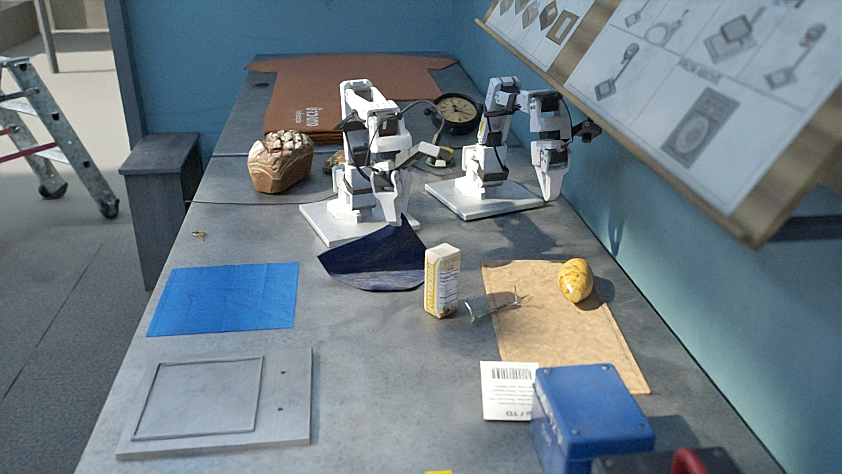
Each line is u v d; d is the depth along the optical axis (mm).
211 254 1214
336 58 2670
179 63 2754
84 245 3018
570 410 707
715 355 930
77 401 2090
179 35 2710
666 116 681
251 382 880
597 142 1314
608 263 1196
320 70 2484
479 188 1419
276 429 803
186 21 2691
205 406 838
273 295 1089
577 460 677
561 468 691
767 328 813
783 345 785
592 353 952
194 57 2752
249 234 1287
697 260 966
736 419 839
